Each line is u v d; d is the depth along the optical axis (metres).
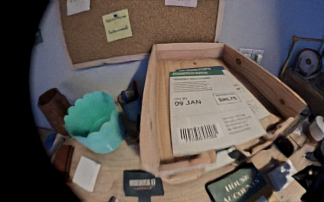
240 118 0.172
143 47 0.340
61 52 0.227
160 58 0.342
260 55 0.484
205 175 0.231
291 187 0.153
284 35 0.488
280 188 0.153
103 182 0.155
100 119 0.327
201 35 0.374
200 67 0.321
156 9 0.283
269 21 0.415
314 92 0.404
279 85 0.185
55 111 0.165
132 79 0.404
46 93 0.165
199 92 0.223
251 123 0.163
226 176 0.226
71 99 0.342
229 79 0.277
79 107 0.246
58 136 0.193
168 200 0.164
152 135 0.105
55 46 0.201
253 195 0.160
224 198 0.165
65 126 0.158
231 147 0.291
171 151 0.124
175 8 0.297
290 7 0.387
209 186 0.194
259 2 0.350
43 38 0.151
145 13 0.280
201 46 0.358
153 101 0.163
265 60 0.555
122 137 0.285
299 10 0.407
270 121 0.169
